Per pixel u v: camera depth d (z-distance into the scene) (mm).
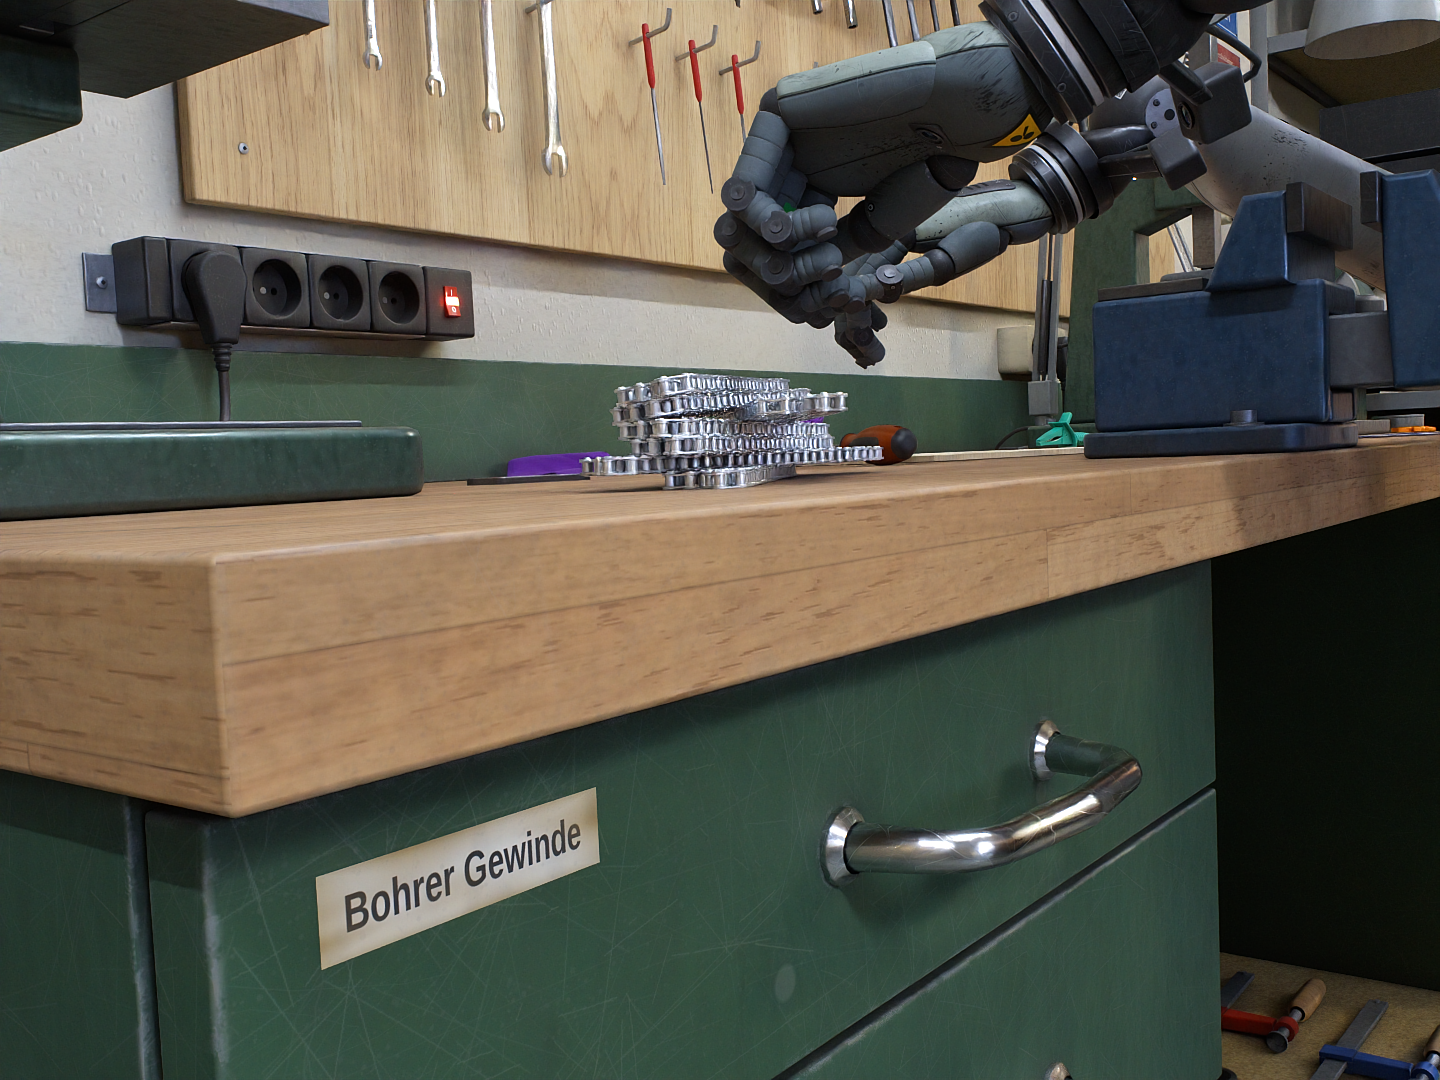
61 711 219
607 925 290
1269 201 671
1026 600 399
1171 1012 568
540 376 1199
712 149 1387
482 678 230
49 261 873
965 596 368
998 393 1916
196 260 898
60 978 243
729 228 536
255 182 967
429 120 1093
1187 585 582
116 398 890
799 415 482
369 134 1046
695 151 1365
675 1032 309
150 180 928
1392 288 643
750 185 516
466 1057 259
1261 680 1675
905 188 544
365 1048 240
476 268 1163
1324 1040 1465
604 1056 290
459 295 1094
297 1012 229
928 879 402
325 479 514
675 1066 309
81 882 235
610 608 255
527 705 238
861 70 498
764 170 517
